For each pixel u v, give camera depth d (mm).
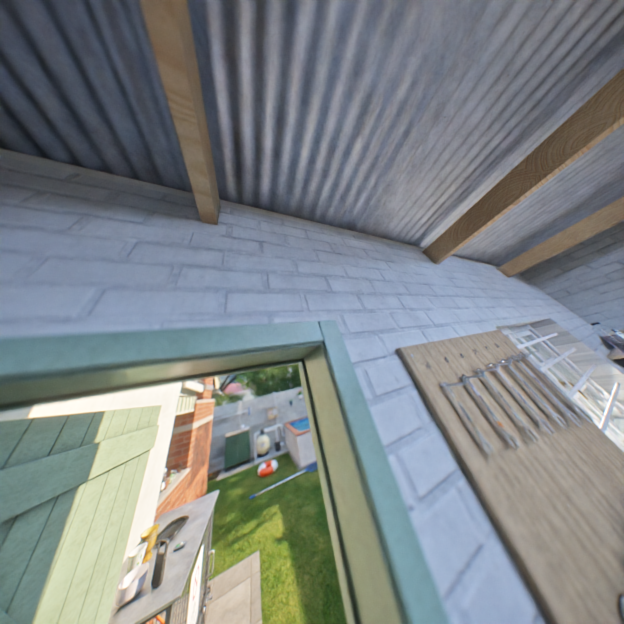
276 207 683
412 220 922
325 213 761
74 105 375
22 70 328
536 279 1728
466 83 492
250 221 576
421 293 679
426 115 540
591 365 998
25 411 529
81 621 485
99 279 284
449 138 602
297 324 352
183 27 256
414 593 177
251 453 4883
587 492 324
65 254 291
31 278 251
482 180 785
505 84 506
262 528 2166
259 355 323
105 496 584
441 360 425
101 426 584
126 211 407
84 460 506
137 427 756
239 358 310
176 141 461
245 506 2690
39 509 409
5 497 345
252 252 473
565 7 405
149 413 843
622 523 306
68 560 463
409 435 297
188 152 349
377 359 382
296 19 345
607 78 553
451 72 468
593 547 262
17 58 318
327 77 428
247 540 2034
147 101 399
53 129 401
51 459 426
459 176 754
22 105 365
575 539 260
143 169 498
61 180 398
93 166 470
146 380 314
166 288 316
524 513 259
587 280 1461
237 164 540
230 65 381
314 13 350
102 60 344
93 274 286
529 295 1350
